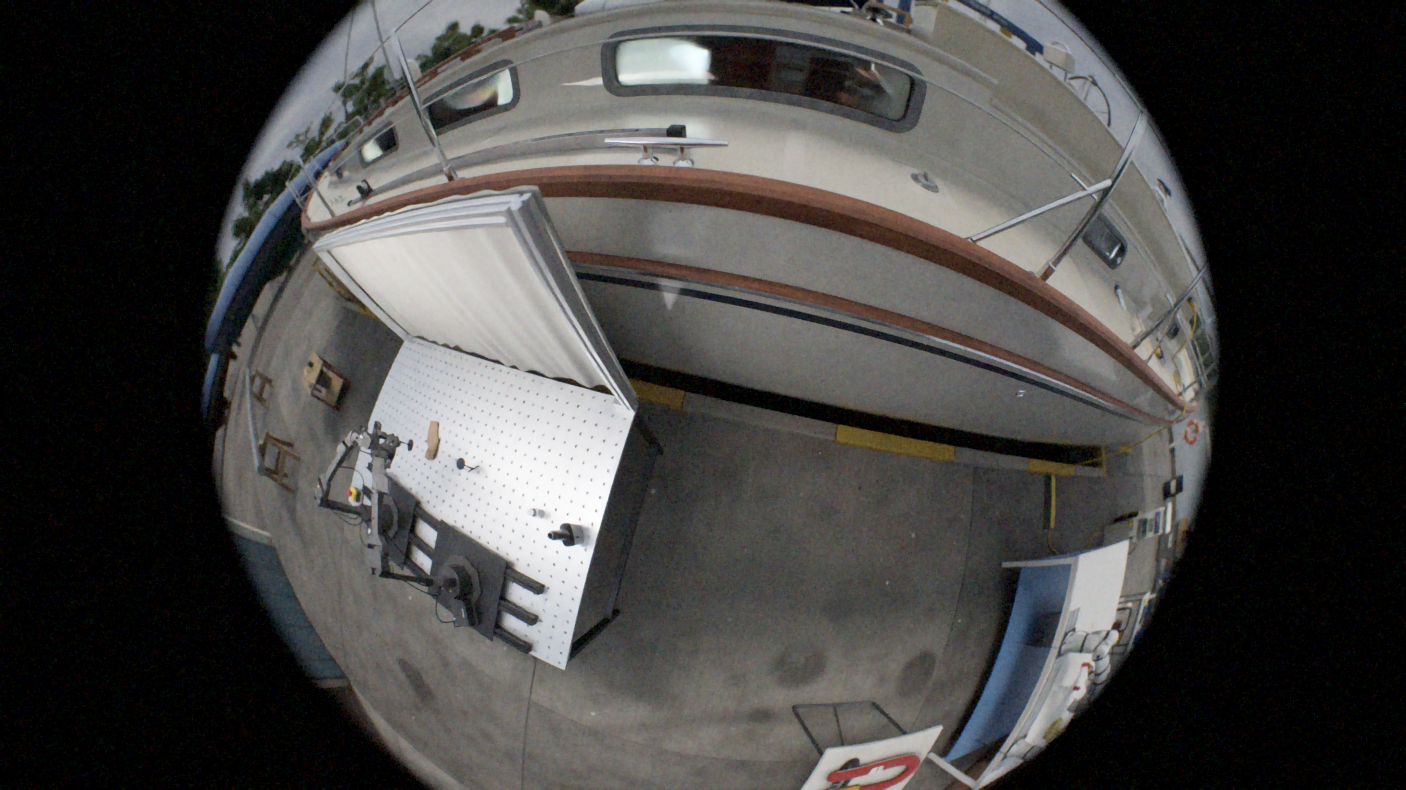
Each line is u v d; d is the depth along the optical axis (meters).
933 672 1.101
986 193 0.680
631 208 0.589
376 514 0.512
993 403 0.881
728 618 1.459
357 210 0.674
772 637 1.391
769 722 1.076
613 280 0.825
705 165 0.610
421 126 0.888
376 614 1.060
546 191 0.564
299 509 1.240
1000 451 3.290
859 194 0.577
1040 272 0.472
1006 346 0.610
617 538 1.673
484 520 0.951
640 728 1.045
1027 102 0.441
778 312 0.787
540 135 0.766
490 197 0.398
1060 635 0.486
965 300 0.548
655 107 0.820
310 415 1.854
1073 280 0.532
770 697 1.181
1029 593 1.069
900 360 0.823
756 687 1.224
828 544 1.645
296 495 1.307
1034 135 0.476
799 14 0.502
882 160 0.677
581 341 0.725
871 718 0.993
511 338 0.987
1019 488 1.665
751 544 1.665
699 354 1.138
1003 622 1.159
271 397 1.877
